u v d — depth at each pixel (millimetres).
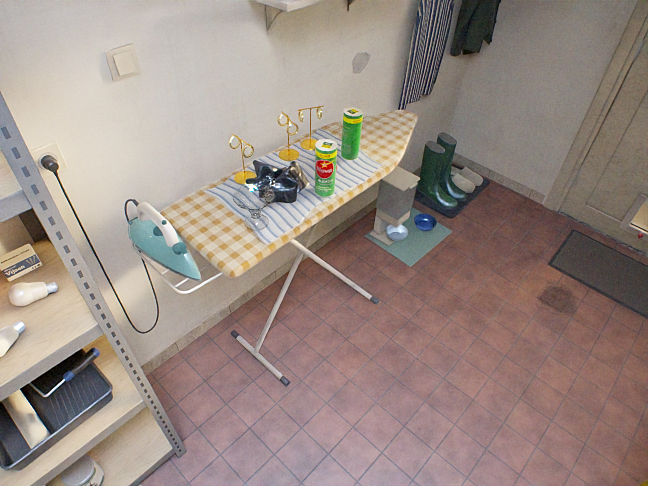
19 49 962
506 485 1621
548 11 2233
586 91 2305
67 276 1128
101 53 1104
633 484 1618
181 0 1187
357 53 1867
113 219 1393
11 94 998
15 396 1244
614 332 2125
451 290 2300
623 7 1993
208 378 1915
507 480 1634
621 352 2044
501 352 2038
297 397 1863
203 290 1924
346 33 1752
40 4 947
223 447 1706
